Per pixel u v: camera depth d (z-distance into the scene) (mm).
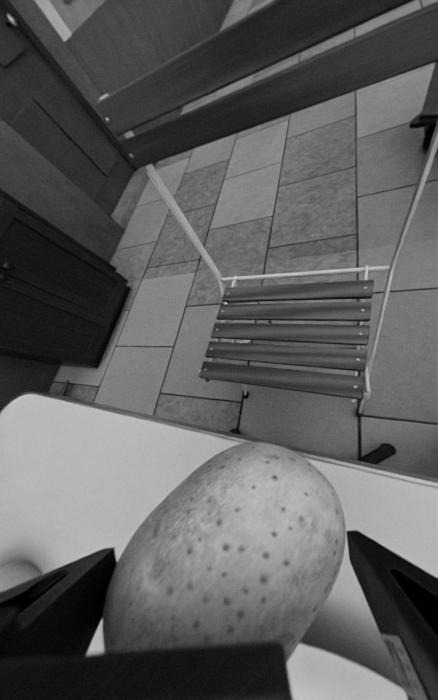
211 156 1878
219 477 88
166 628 63
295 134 1572
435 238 927
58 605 62
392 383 779
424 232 954
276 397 902
